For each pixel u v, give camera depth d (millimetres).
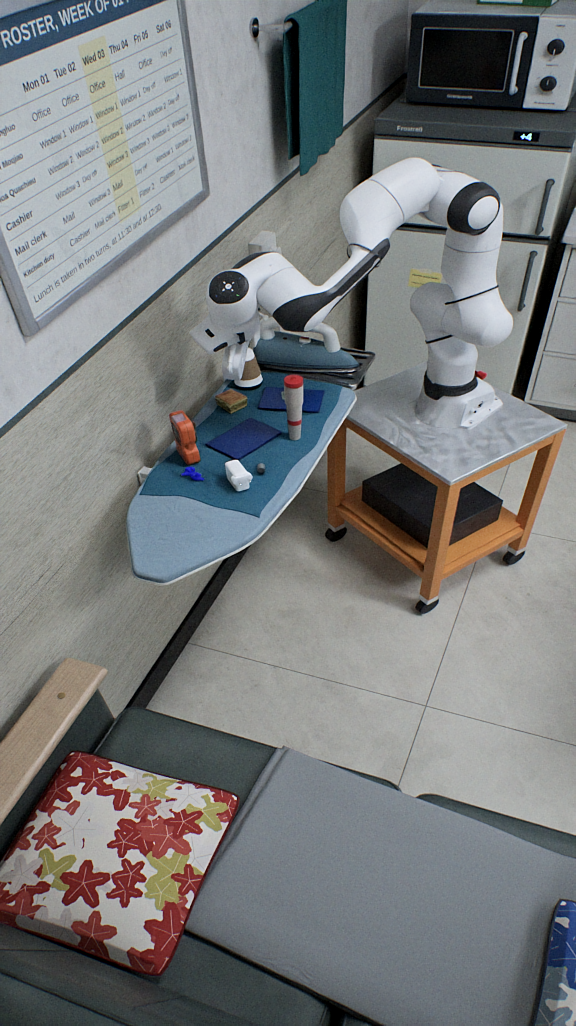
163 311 1582
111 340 1434
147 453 1696
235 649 2218
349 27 2065
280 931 1276
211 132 1553
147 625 1966
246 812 1432
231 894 1322
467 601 2314
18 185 1083
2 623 1372
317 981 1223
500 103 2226
